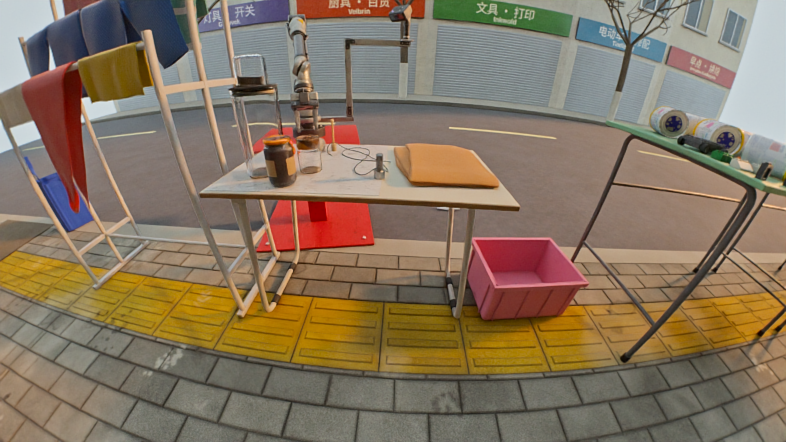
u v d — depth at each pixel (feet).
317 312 3.161
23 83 1.463
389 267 3.913
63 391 1.815
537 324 3.005
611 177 2.882
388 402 2.243
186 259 3.881
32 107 1.572
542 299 2.885
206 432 1.858
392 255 4.166
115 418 1.766
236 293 2.865
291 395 2.251
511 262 3.720
